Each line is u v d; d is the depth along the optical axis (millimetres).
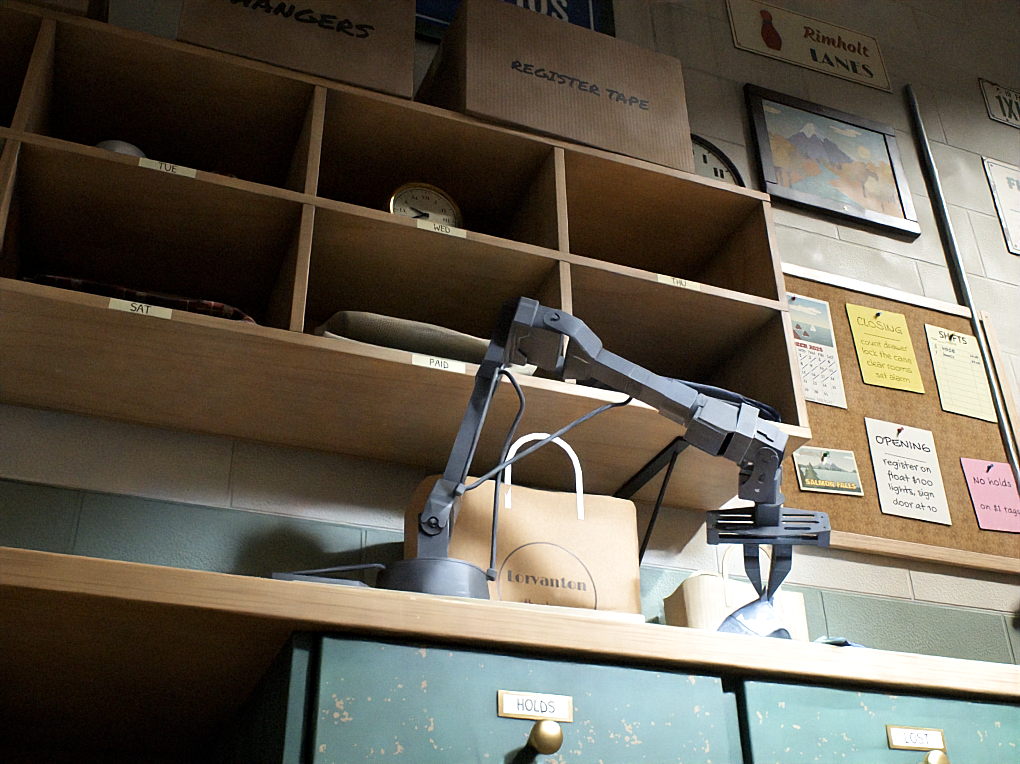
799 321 2195
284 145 1769
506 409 1577
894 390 2201
